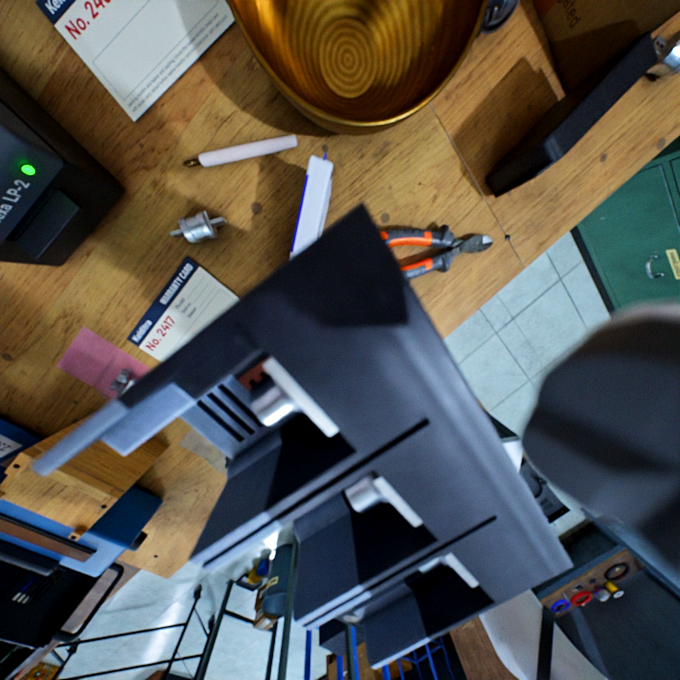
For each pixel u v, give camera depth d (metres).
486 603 0.078
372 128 0.179
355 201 0.259
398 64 0.217
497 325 1.268
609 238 1.019
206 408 0.082
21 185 0.167
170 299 0.270
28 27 0.193
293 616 0.071
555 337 1.330
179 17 0.199
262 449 0.080
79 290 0.259
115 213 0.240
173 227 0.249
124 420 0.056
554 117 0.210
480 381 1.375
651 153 0.274
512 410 1.471
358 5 0.206
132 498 0.329
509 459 0.056
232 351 0.054
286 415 0.055
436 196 0.266
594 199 0.285
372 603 0.092
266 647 2.050
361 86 0.227
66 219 0.191
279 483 0.059
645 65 0.180
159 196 0.239
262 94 0.222
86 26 0.195
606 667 1.523
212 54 0.210
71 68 0.204
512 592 0.076
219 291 0.272
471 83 0.236
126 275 0.259
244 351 0.054
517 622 0.316
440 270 0.283
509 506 0.062
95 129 0.218
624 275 1.085
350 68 0.221
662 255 0.918
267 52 0.187
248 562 1.674
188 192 0.241
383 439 0.050
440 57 0.194
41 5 0.189
